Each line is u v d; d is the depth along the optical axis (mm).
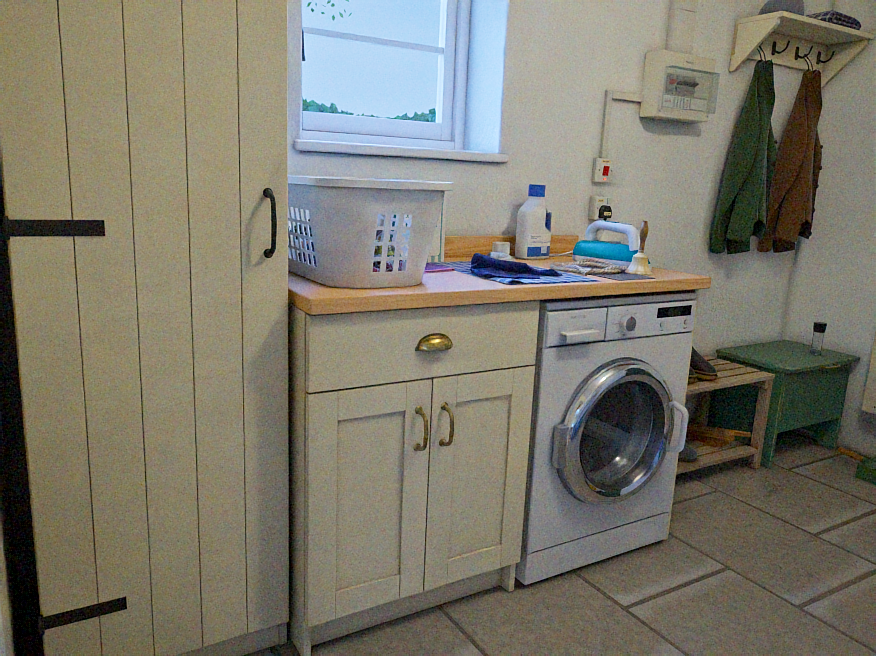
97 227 1305
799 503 2646
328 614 1661
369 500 1664
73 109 1248
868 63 3002
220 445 1519
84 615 1442
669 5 2613
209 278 1433
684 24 2606
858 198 3078
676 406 2093
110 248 1326
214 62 1352
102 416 1381
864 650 1807
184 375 1447
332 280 1607
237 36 1366
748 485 2788
